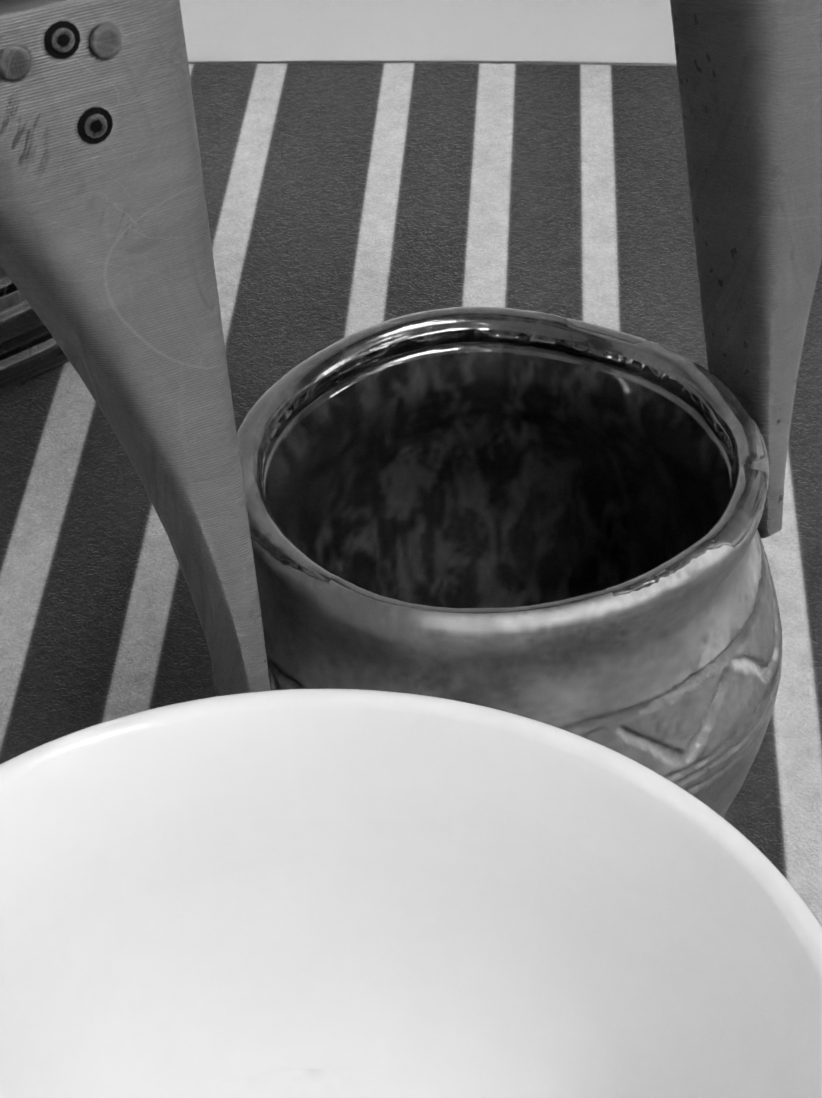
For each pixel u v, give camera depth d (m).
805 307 0.360
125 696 0.447
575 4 0.636
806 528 0.482
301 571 0.330
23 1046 0.332
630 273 0.560
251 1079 0.351
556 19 0.639
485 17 0.640
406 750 0.327
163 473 0.316
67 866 0.325
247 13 0.643
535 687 0.328
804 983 0.288
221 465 0.317
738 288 0.361
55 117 0.285
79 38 0.283
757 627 0.350
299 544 0.390
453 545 0.409
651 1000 0.322
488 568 0.411
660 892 0.314
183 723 0.324
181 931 0.340
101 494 0.497
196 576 0.332
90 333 0.301
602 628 0.323
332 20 0.643
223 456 0.317
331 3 0.640
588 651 0.326
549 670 0.327
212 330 0.309
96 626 0.464
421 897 0.339
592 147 0.609
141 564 0.479
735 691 0.345
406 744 0.326
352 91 0.638
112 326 0.301
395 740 0.327
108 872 0.330
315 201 0.591
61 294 0.297
